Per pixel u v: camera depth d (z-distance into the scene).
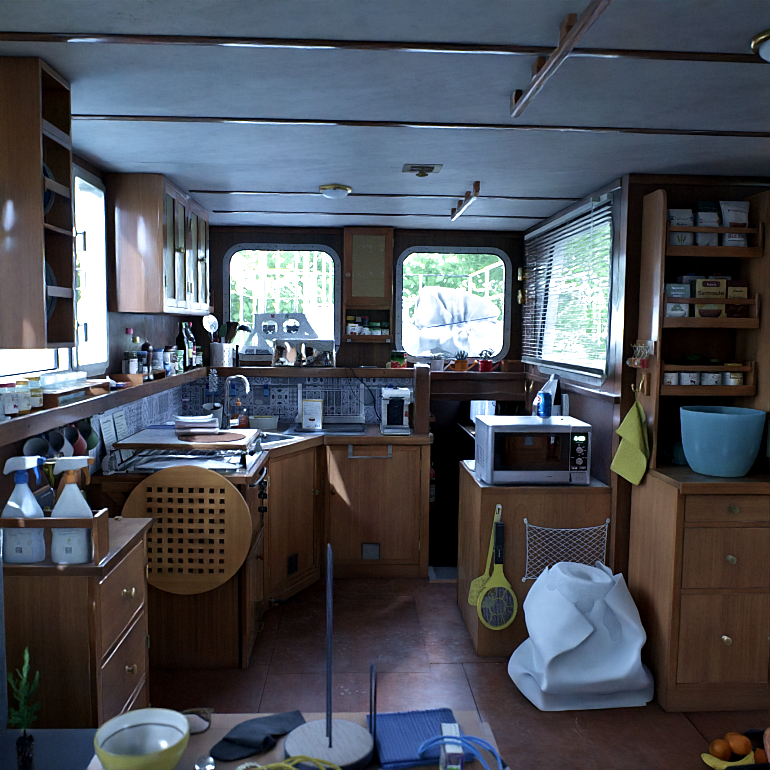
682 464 2.971
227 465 3.010
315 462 4.031
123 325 3.359
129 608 2.121
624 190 3.019
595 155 2.678
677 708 2.720
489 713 2.701
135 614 2.183
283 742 1.205
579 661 2.712
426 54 1.709
